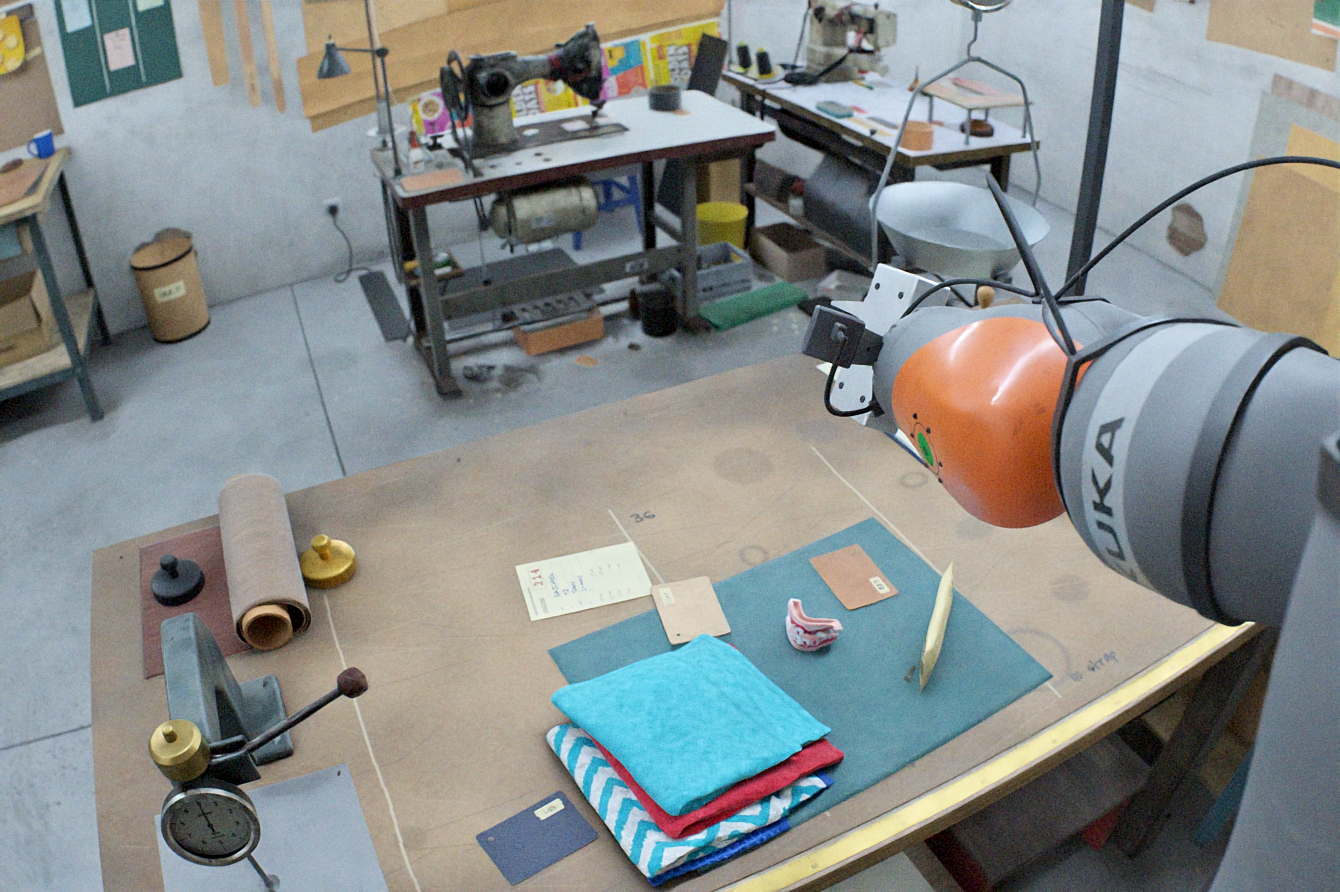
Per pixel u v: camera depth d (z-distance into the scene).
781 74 3.607
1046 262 3.913
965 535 1.225
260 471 2.830
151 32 3.096
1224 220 3.554
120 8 2.982
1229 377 0.352
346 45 3.483
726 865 0.851
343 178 3.810
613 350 3.352
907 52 4.638
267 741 0.718
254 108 3.475
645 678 0.982
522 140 2.950
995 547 1.203
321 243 3.920
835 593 1.145
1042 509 0.543
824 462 1.364
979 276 1.308
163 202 3.498
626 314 3.551
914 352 0.630
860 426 1.435
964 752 0.944
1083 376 0.442
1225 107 3.345
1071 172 4.321
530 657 1.079
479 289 3.017
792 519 1.265
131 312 3.669
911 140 2.788
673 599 1.144
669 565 1.200
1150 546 0.382
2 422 3.133
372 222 3.975
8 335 2.904
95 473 2.842
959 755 0.941
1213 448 0.343
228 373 3.335
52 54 2.951
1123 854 1.673
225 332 3.606
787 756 0.896
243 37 3.240
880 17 3.136
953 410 0.552
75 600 2.346
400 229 3.165
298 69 3.453
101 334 3.649
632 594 1.158
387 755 0.961
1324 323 3.117
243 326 3.639
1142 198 3.954
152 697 1.014
